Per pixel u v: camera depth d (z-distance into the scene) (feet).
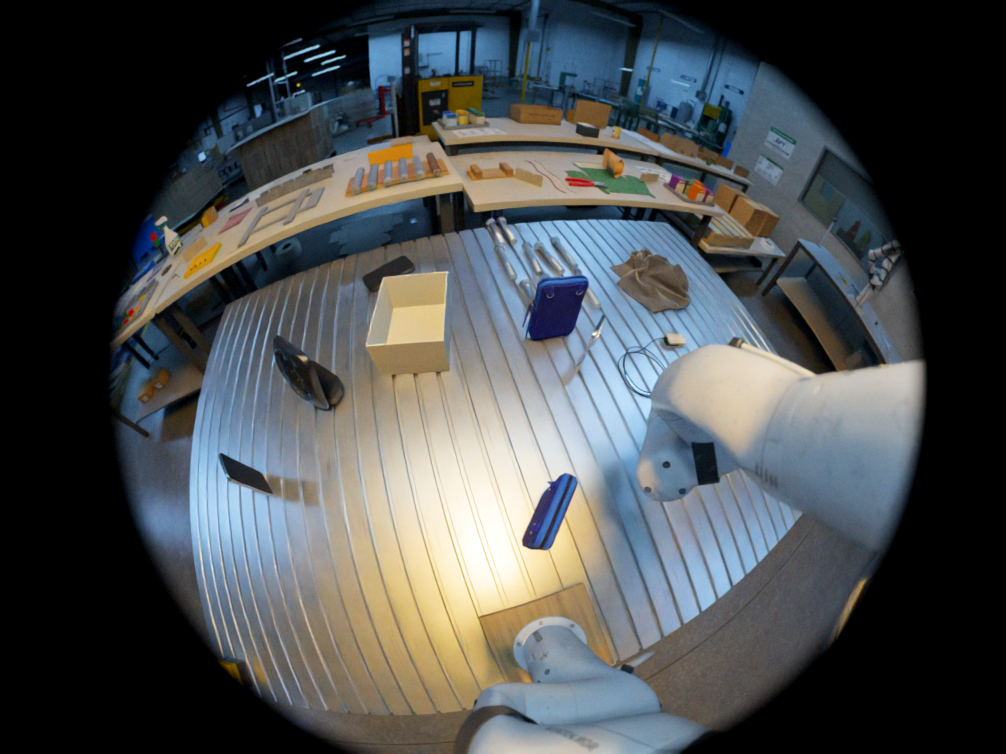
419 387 2.084
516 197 3.360
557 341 2.337
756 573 3.377
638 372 2.284
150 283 2.003
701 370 0.658
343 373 2.043
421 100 9.660
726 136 24.187
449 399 2.013
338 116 14.941
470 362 2.176
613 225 3.433
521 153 4.473
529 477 1.788
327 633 1.103
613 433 1.976
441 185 2.821
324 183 3.037
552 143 4.718
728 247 5.477
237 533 1.286
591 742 0.224
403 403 1.967
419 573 1.428
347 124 17.140
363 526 1.525
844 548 3.250
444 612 1.321
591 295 2.546
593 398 2.104
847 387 0.246
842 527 0.199
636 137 5.778
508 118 5.372
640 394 2.135
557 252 2.958
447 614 1.319
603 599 1.412
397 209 7.862
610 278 2.838
